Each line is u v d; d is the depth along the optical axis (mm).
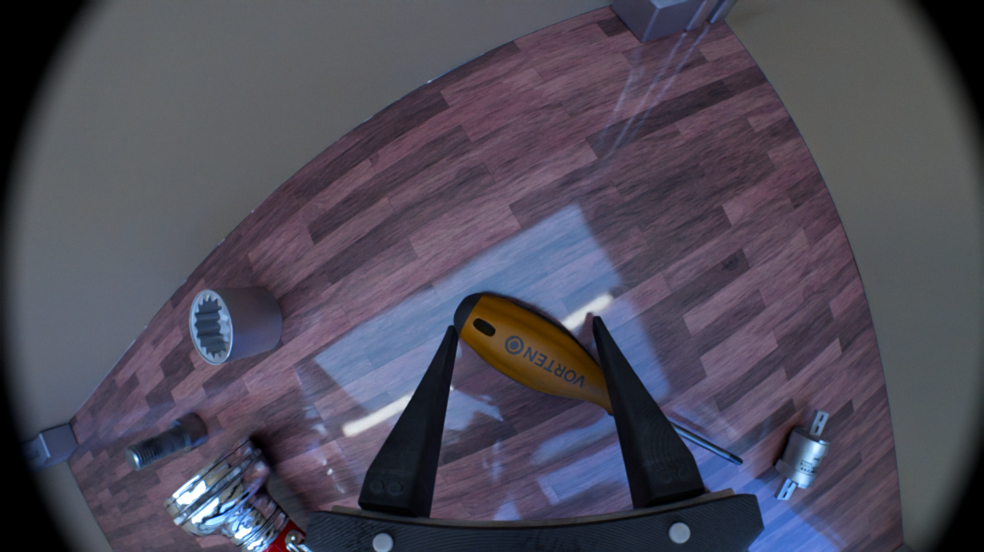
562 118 172
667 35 165
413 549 66
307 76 121
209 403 198
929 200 94
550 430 178
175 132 95
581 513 178
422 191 179
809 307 163
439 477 184
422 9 119
